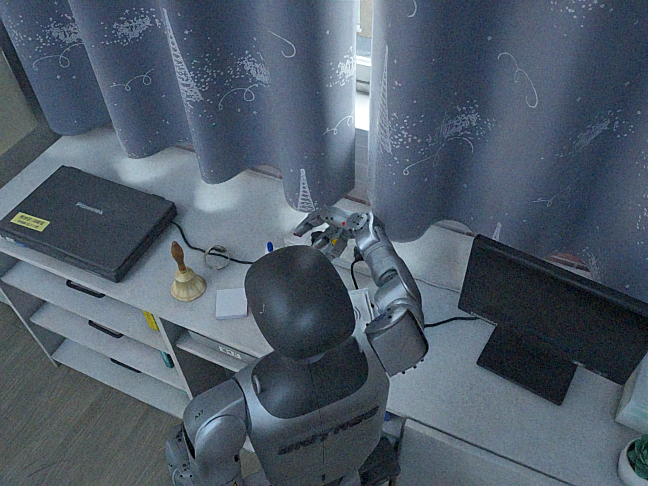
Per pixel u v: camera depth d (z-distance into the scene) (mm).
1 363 2119
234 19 1277
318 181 1395
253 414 760
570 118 999
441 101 1123
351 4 1149
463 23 1032
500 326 1204
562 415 1164
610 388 1199
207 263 1454
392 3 1002
